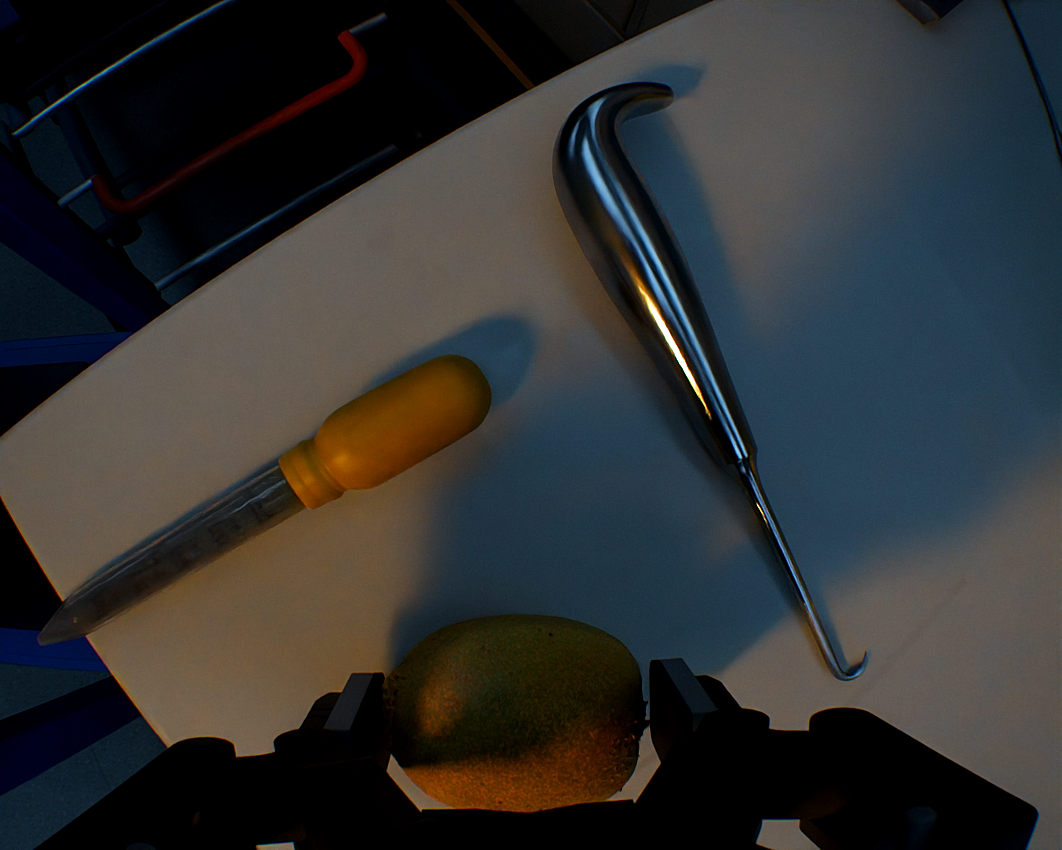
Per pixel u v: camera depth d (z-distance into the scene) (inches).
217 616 7.49
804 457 8.28
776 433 8.28
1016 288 8.86
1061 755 8.16
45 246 18.66
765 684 7.93
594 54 28.05
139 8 19.96
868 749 4.70
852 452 8.34
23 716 16.56
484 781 5.98
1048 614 8.36
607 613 7.88
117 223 29.89
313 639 7.56
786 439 8.29
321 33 34.39
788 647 8.00
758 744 5.01
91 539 7.45
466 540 7.84
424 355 8.03
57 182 40.66
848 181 8.78
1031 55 9.50
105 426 7.61
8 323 39.37
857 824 4.95
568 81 8.59
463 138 8.37
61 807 36.03
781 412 8.32
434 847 3.42
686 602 7.96
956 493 8.41
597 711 6.20
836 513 8.24
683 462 8.15
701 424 7.79
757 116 8.77
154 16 22.69
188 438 7.69
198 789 4.51
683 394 7.77
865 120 8.93
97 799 36.44
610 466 8.07
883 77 9.06
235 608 7.52
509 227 8.29
